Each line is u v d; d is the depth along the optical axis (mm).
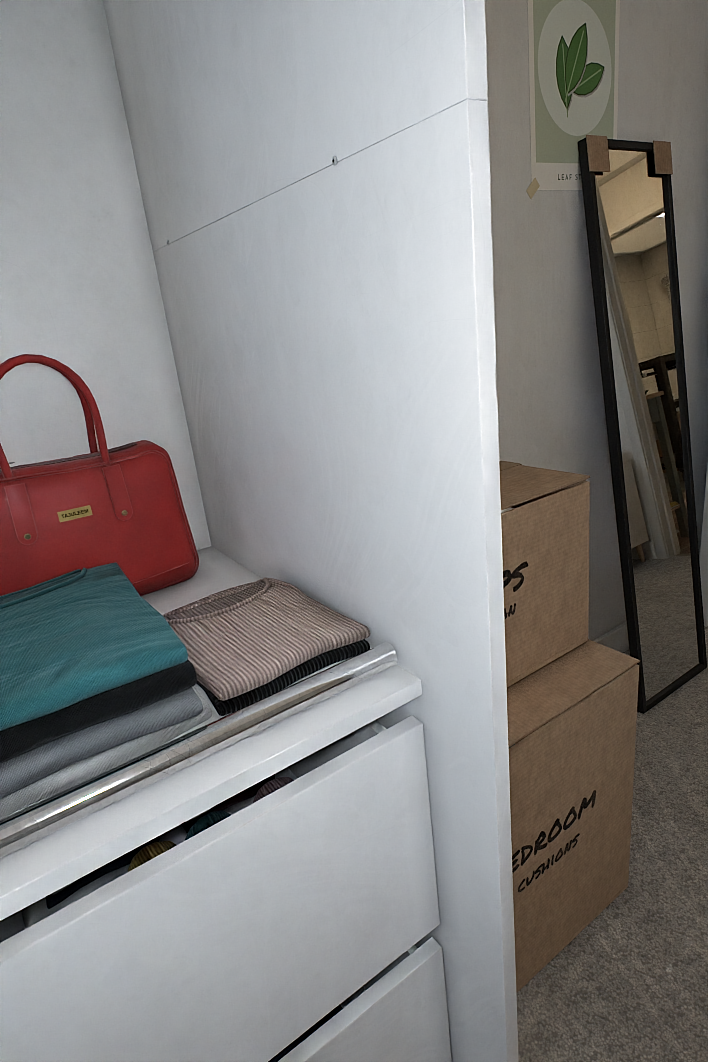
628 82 1399
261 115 560
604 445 1644
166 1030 513
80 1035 468
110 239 851
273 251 608
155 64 712
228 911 524
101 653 516
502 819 560
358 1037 662
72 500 766
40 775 478
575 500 965
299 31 484
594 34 1308
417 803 635
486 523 463
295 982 589
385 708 578
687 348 1770
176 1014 516
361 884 612
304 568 751
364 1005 665
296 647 618
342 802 573
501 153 1237
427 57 389
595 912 1109
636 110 1434
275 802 533
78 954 452
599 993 996
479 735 543
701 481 1982
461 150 386
